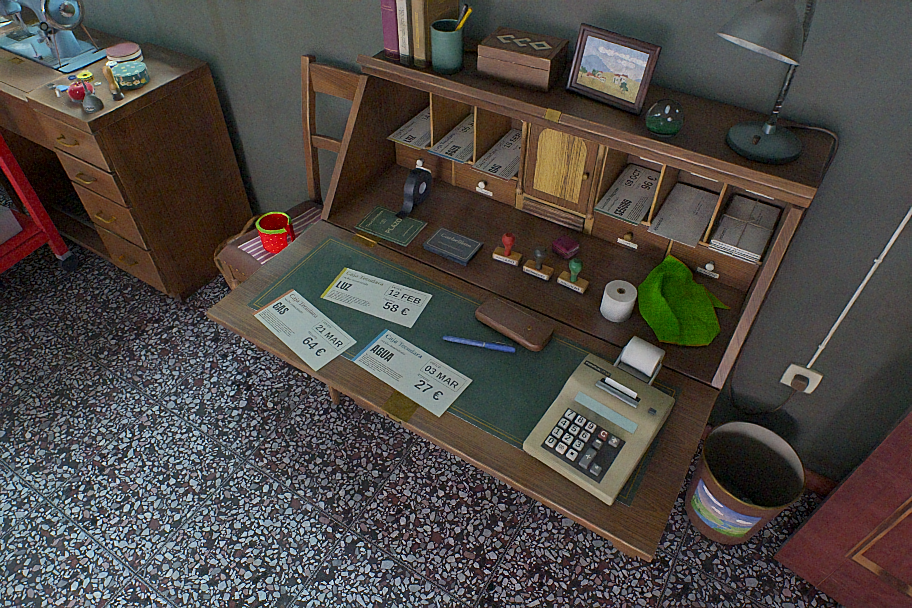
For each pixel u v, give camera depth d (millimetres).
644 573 1622
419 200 1473
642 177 1389
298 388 2040
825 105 1158
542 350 1169
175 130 1983
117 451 1874
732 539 1640
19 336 2197
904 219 1202
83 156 1875
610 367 1071
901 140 1125
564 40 1283
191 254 2243
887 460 1232
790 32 828
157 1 2024
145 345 2168
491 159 1449
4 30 2218
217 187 2227
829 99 1148
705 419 1062
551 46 1262
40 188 2512
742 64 1192
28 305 2304
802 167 1081
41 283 2387
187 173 2089
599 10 1275
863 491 1315
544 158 1336
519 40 1283
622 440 992
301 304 1252
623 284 1212
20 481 1803
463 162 1429
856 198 1231
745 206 1301
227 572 1623
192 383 2053
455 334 1197
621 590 1592
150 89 1853
